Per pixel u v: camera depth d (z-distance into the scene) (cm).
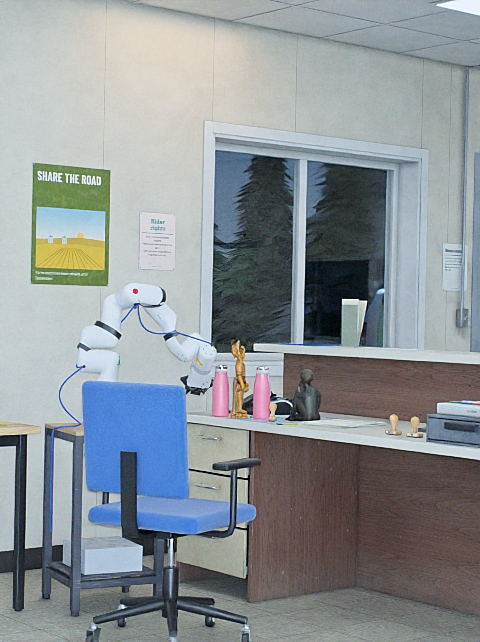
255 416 576.1
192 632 514.0
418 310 789.0
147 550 670.9
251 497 567.6
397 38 732.6
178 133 677.9
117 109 654.6
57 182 633.9
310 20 691.7
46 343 632.2
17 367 622.8
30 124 624.5
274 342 4447.7
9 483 621.4
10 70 617.4
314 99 735.1
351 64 752.0
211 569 584.7
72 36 637.8
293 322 753.8
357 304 599.5
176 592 498.3
